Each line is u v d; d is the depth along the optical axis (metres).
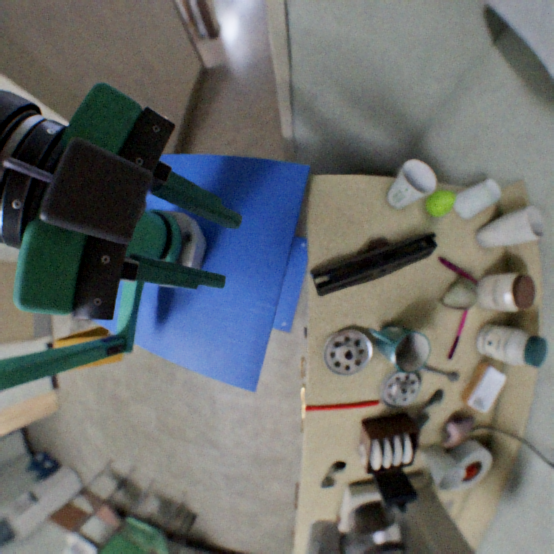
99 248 0.071
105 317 0.076
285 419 1.239
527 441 0.212
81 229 0.051
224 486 1.203
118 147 0.068
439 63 0.357
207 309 0.421
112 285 0.078
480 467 0.269
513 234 0.273
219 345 0.411
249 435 1.248
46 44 0.298
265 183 0.437
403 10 0.241
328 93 0.585
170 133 0.086
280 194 0.431
